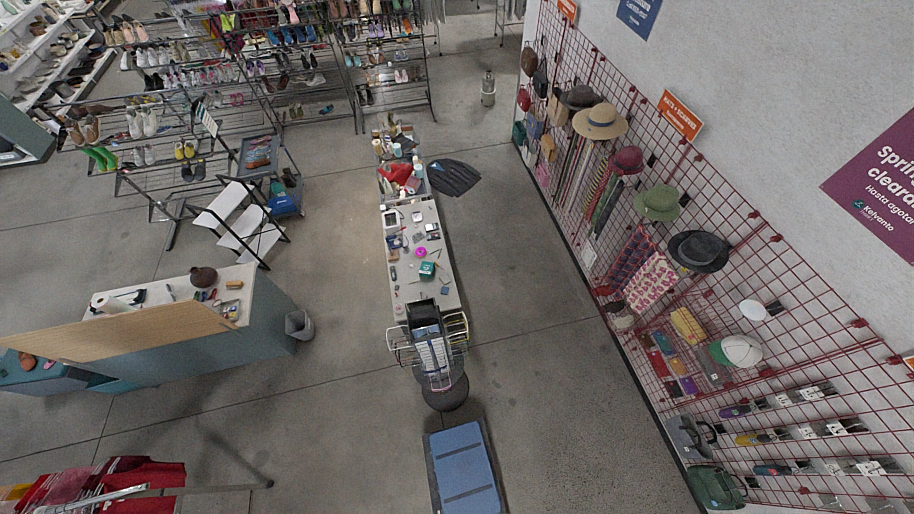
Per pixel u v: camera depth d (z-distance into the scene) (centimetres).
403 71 500.5
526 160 414.5
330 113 566.9
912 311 119.5
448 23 754.9
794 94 140.8
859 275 132.1
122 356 257.3
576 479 271.9
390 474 276.2
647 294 234.3
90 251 412.0
